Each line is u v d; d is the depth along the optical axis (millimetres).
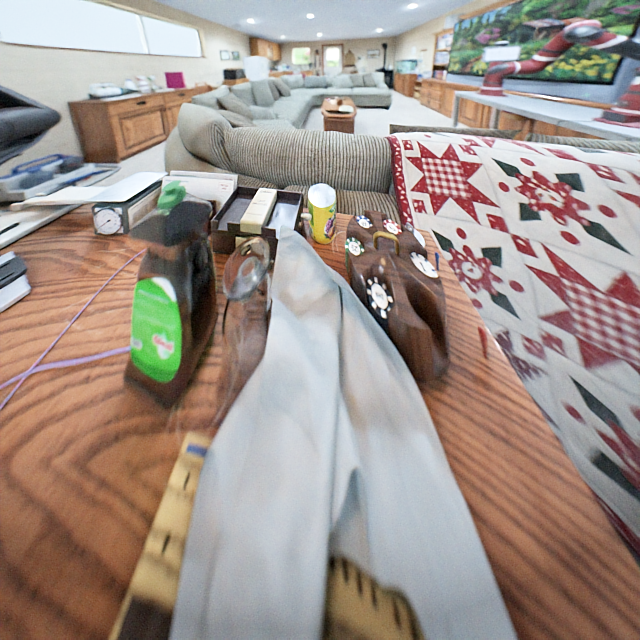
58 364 320
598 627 220
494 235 485
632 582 232
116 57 2358
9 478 270
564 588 224
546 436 267
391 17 4127
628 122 1128
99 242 475
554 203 484
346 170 572
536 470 253
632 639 220
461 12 3600
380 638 197
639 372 455
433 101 3649
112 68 2321
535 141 676
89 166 1881
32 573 236
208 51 3870
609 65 1624
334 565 211
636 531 488
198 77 3590
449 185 522
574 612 220
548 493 247
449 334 310
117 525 238
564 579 226
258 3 2911
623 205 477
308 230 444
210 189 488
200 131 771
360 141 606
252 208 409
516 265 469
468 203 508
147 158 2131
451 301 341
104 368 308
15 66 1807
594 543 238
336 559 209
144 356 278
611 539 241
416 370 269
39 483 263
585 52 1723
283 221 404
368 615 200
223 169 768
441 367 275
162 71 2884
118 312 353
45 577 233
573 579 227
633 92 1128
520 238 478
